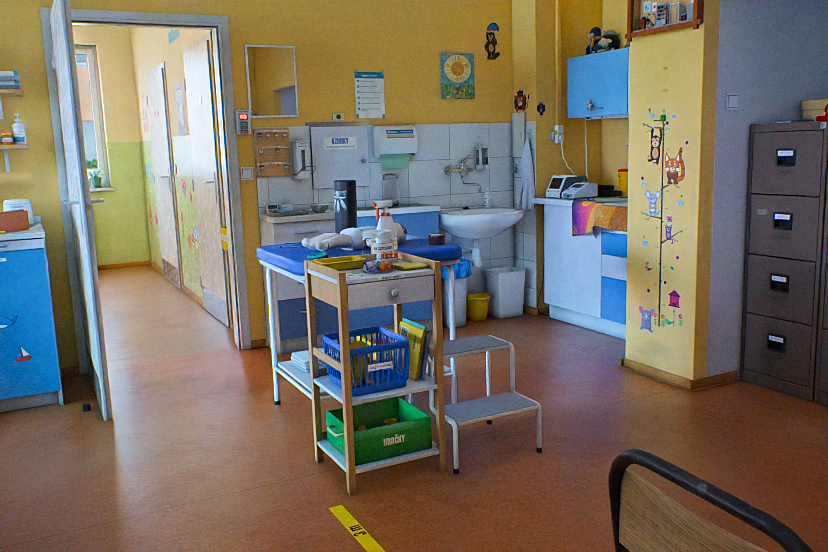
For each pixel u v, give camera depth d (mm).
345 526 2568
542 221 5512
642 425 3385
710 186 3707
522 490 2792
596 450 3129
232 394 4001
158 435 3454
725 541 911
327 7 4850
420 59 5198
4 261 3693
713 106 3643
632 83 3989
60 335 4389
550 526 2525
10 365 3767
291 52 4770
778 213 3659
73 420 3686
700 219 3706
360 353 2773
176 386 4170
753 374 3892
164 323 5723
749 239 3826
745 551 888
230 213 4759
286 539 2496
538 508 2651
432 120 5304
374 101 5084
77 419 3698
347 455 2776
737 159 3765
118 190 8492
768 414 3468
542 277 5581
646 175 3970
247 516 2662
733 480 2817
